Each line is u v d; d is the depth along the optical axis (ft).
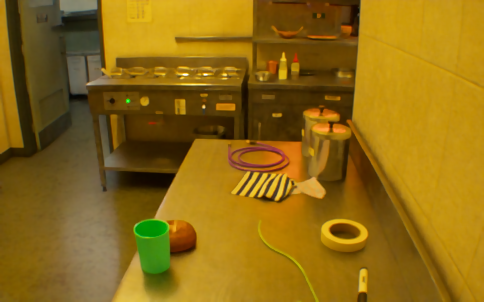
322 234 3.149
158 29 10.614
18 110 11.868
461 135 2.093
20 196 9.884
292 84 8.897
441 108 2.381
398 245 2.863
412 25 2.881
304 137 4.785
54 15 13.457
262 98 9.138
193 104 9.118
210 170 4.490
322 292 2.597
